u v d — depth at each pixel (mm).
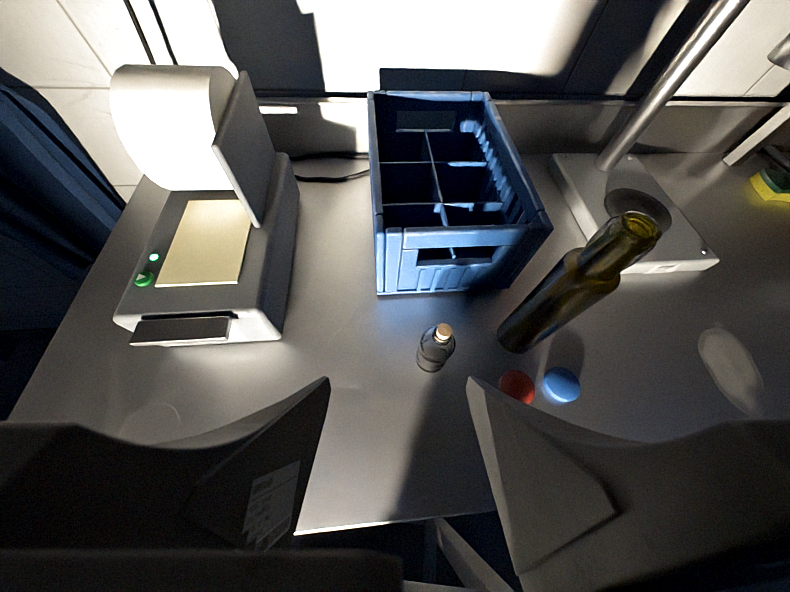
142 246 441
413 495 298
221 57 458
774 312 437
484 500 299
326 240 465
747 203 566
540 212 324
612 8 447
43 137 525
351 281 428
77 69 456
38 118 495
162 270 315
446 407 344
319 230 475
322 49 460
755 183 590
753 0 453
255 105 357
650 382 372
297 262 440
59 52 436
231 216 360
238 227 351
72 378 339
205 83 270
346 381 353
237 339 349
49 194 590
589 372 375
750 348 404
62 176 538
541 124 560
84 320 376
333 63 478
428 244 316
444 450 321
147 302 297
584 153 575
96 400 329
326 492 296
